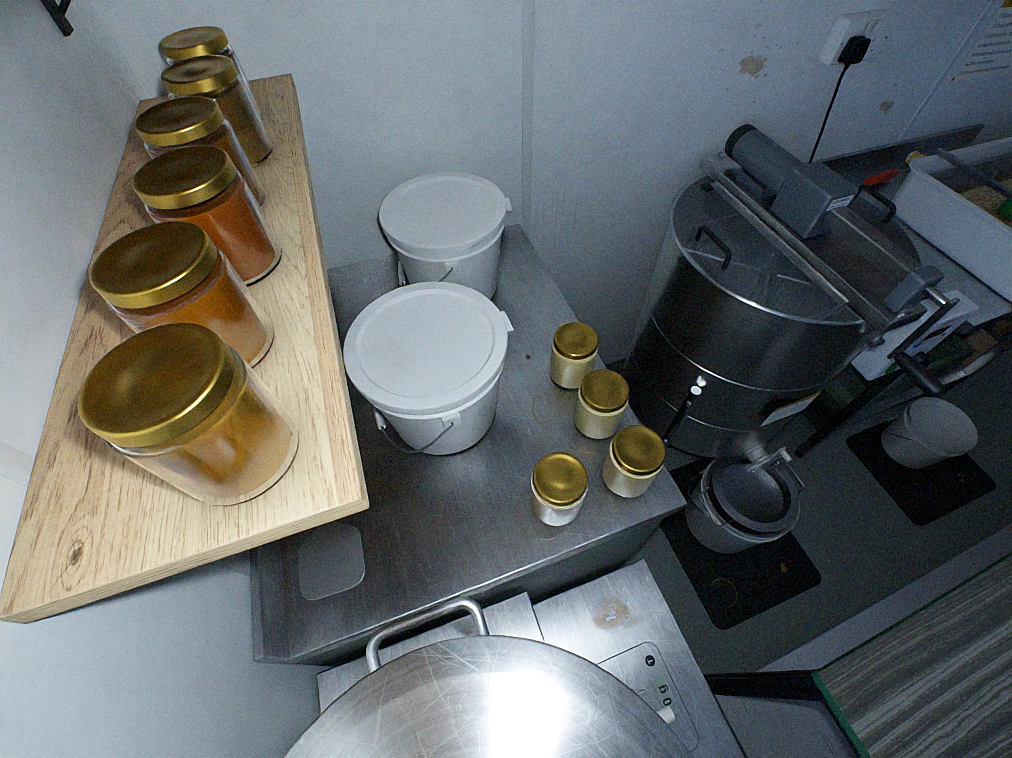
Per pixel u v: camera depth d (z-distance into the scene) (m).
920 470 1.583
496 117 0.846
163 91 0.640
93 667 0.304
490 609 0.686
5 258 0.334
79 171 0.455
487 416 0.684
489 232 0.739
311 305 0.388
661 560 1.427
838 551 1.433
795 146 1.181
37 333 0.344
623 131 0.966
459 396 0.554
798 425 1.701
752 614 1.325
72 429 0.319
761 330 0.824
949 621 0.670
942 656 0.644
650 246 1.295
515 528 0.649
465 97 0.798
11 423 0.300
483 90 0.800
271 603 0.554
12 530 0.278
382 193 0.885
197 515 0.282
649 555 1.437
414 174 0.878
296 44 0.654
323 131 0.760
